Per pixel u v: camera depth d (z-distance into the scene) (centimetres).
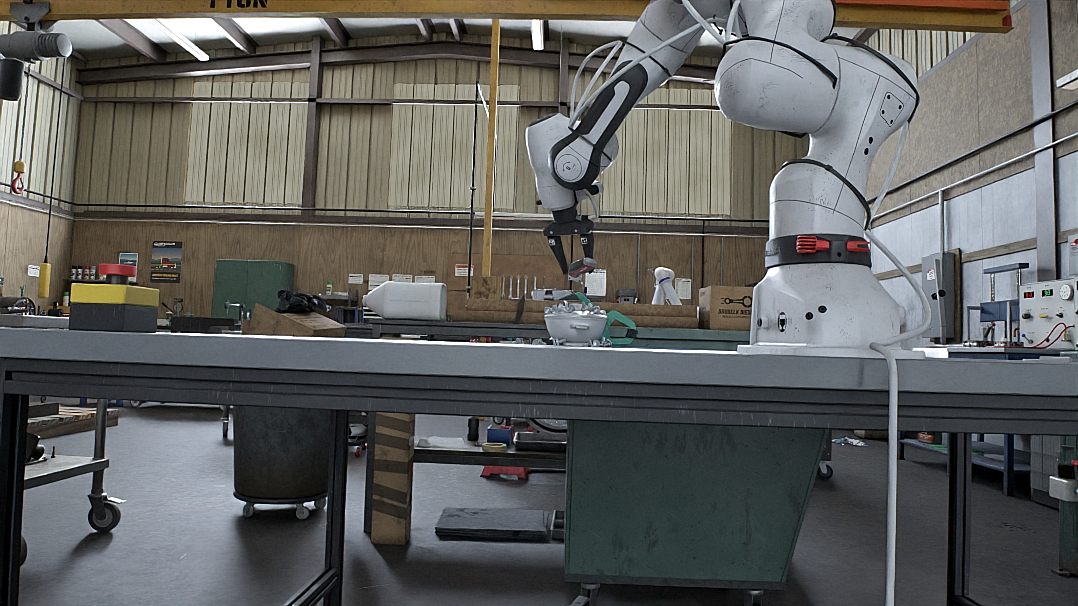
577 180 127.0
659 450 198.1
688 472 197.4
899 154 87.2
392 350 69.7
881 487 433.9
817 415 68.2
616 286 953.3
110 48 993.5
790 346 75.4
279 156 1004.3
